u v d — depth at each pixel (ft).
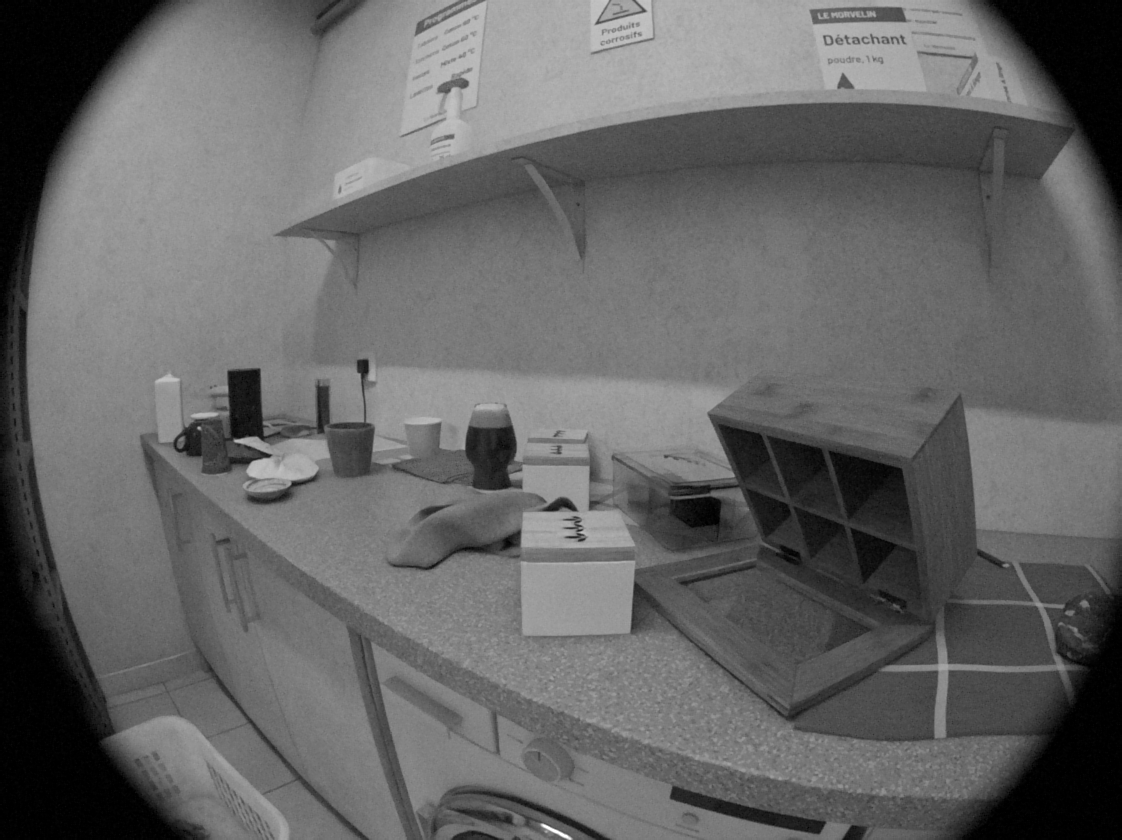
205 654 4.253
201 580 3.540
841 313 2.533
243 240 5.118
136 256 3.948
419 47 4.083
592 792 1.412
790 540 2.009
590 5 3.087
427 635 1.493
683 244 2.991
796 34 2.364
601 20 3.043
